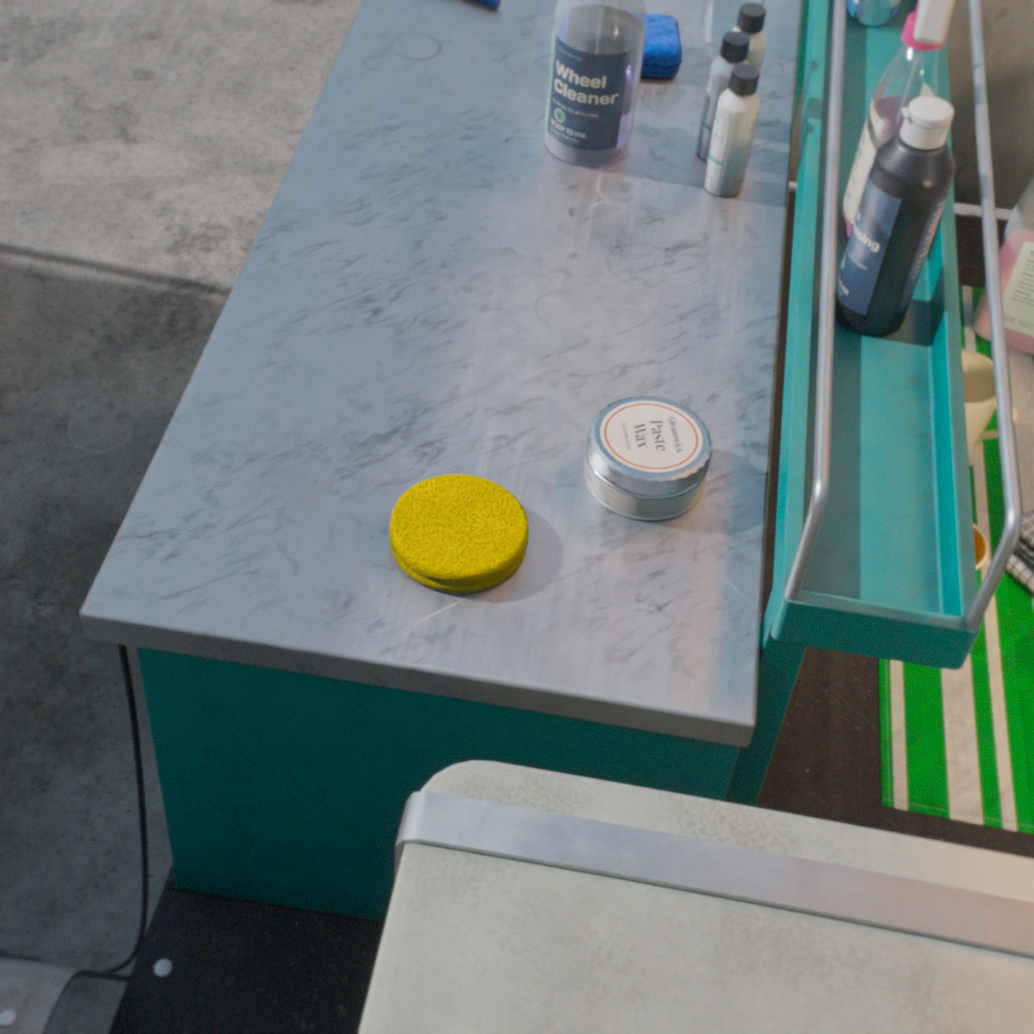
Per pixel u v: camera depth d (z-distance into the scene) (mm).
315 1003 1281
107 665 2137
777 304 1360
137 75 3160
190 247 2793
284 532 1129
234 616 1072
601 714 1058
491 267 1367
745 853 900
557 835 898
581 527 1155
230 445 1188
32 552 2268
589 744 1102
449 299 1332
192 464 1171
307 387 1240
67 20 3276
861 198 1221
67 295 2674
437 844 893
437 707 1098
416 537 1103
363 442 1201
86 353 2576
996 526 1719
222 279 2738
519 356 1287
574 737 1099
